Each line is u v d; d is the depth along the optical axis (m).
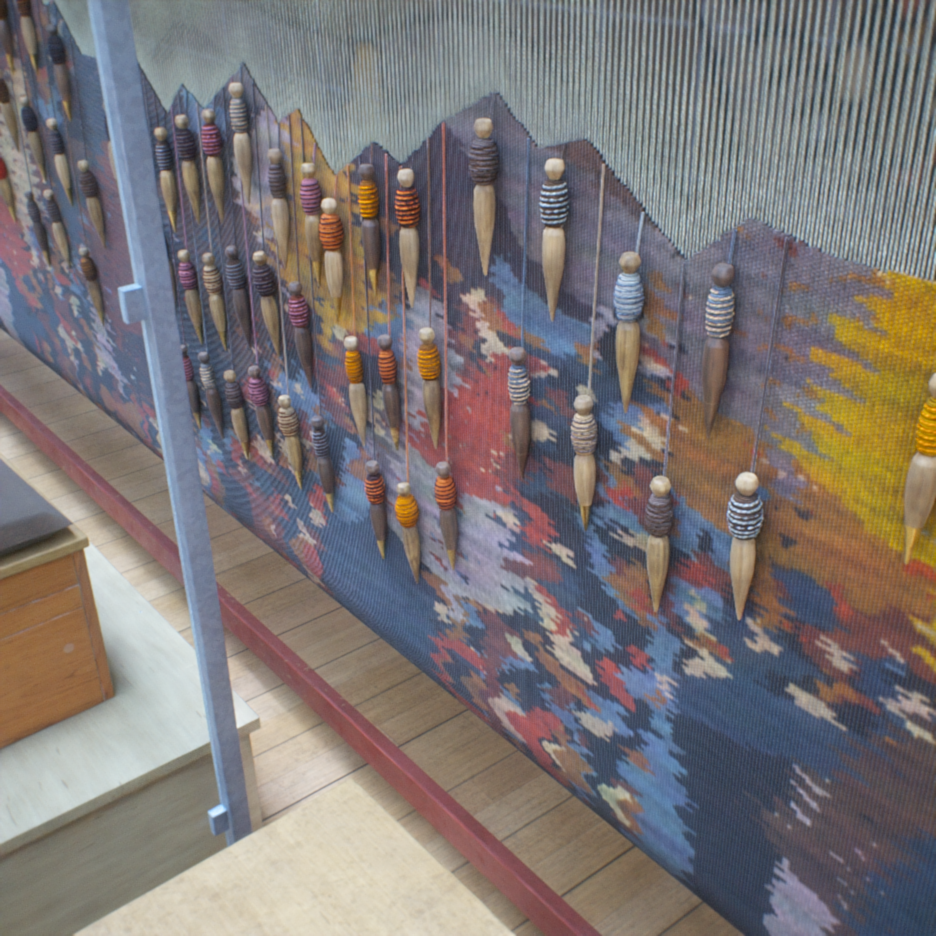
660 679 0.942
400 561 1.234
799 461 0.753
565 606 1.016
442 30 1.000
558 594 1.019
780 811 0.876
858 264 0.672
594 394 0.895
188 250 1.416
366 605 1.334
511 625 1.097
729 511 0.787
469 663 1.184
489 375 0.998
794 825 0.869
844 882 0.845
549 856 1.641
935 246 0.697
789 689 0.827
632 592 0.935
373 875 0.866
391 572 1.258
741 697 0.870
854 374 0.698
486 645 1.146
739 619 0.838
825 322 0.703
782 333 0.732
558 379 0.924
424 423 1.107
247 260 1.297
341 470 1.276
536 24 0.821
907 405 0.676
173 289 1.476
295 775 1.794
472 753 1.829
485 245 0.921
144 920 0.835
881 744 0.775
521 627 1.084
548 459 0.968
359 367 1.153
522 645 1.093
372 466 1.183
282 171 1.160
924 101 0.674
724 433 0.799
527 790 1.755
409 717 1.907
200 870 0.874
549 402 0.943
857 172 0.655
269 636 1.920
